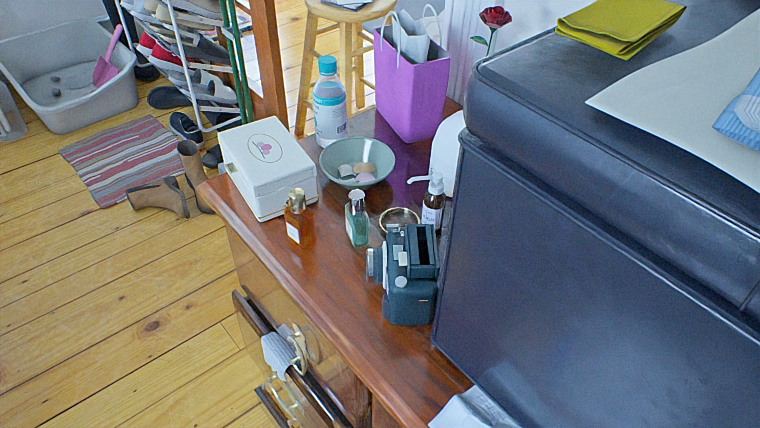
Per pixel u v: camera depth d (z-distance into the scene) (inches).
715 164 13.11
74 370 61.73
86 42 105.53
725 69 16.36
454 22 41.97
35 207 80.20
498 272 20.58
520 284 19.86
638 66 16.94
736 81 15.89
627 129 14.73
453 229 21.66
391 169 36.12
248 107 74.76
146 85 104.27
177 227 77.87
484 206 19.51
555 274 18.16
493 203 19.05
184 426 57.40
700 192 13.24
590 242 16.34
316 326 30.04
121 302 68.47
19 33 101.21
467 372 25.96
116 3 90.59
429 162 39.25
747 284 12.94
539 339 20.41
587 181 15.29
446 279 23.74
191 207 80.82
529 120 16.08
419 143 40.83
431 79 37.37
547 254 18.04
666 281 14.72
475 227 20.47
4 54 97.55
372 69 110.09
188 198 82.19
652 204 14.02
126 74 92.51
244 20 124.05
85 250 74.47
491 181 18.63
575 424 20.98
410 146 40.55
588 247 16.49
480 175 18.94
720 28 18.57
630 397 17.93
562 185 16.16
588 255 16.63
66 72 103.86
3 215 78.91
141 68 104.69
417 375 27.28
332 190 36.93
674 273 14.68
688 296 14.38
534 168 16.76
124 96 95.57
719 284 13.56
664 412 17.02
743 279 12.96
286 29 121.74
